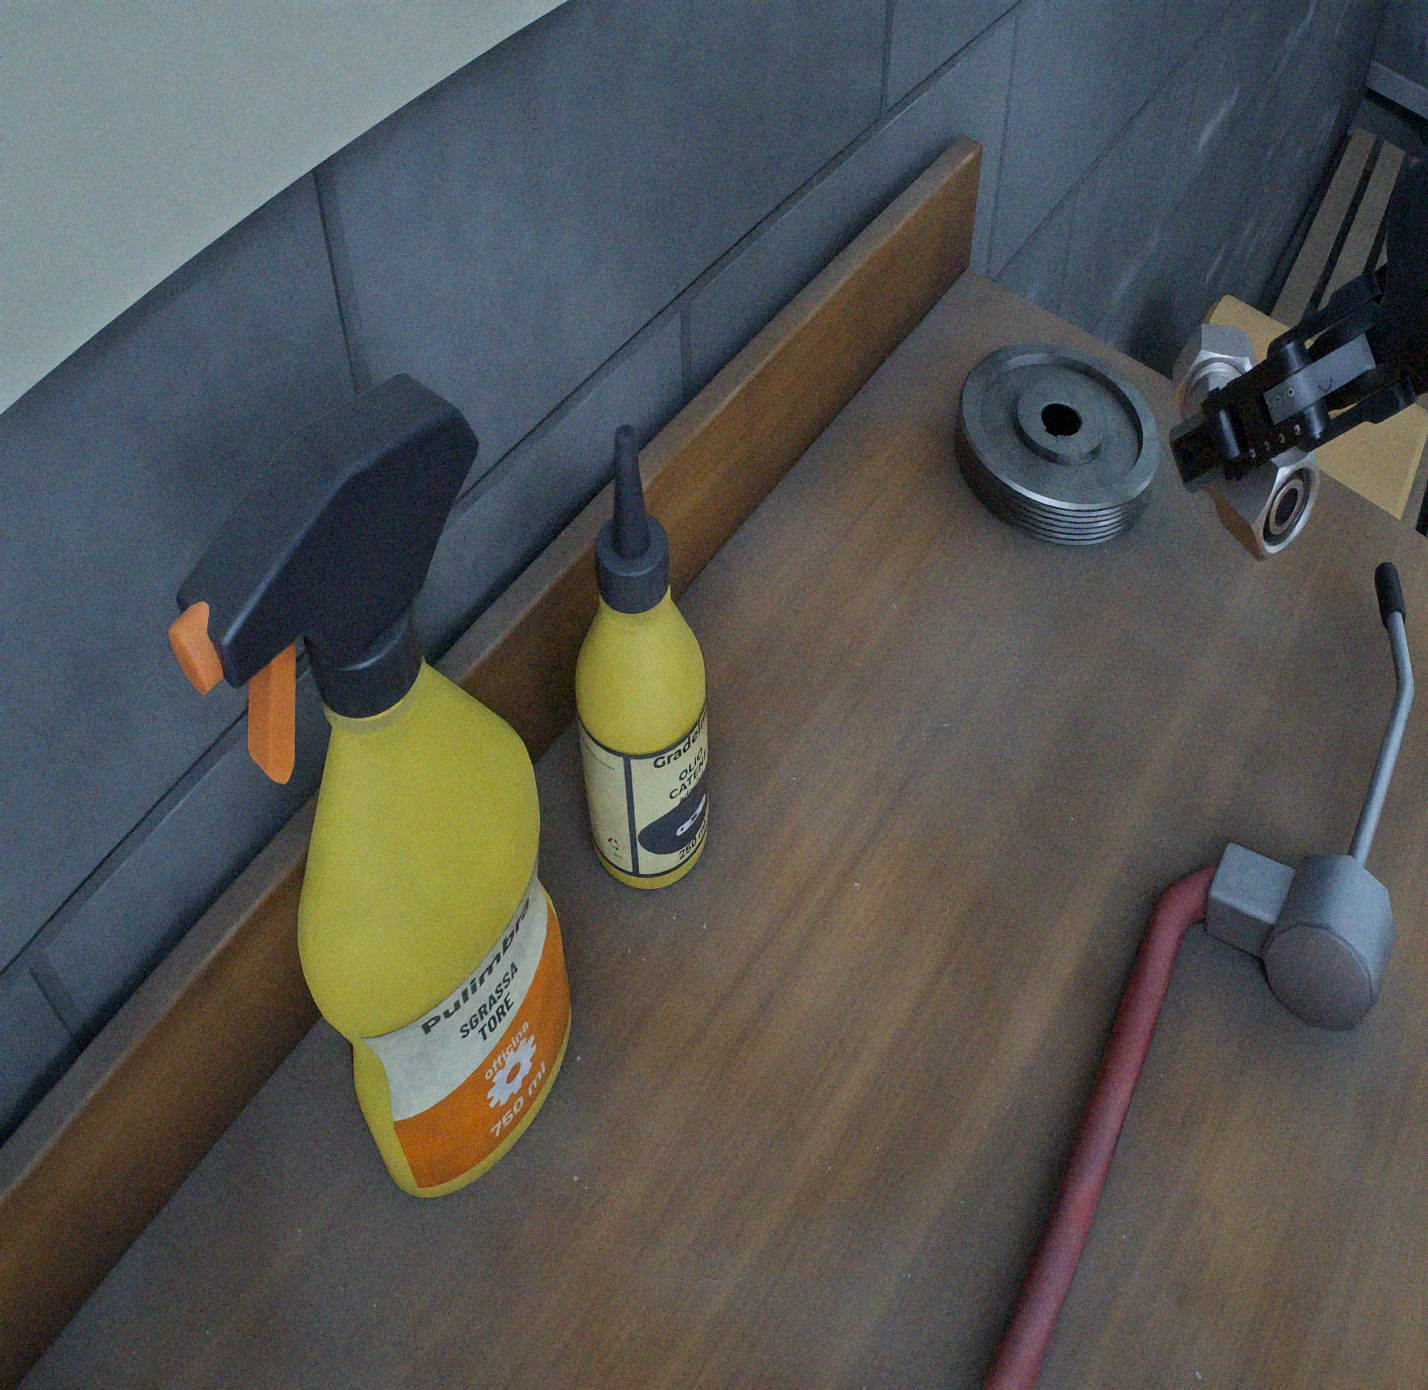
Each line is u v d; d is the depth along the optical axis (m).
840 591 0.655
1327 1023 0.490
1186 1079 0.492
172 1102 0.444
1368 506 0.694
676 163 0.549
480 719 0.386
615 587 0.456
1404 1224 0.447
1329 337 0.355
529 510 0.556
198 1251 0.452
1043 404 0.704
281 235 0.379
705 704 0.508
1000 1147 0.479
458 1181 0.463
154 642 0.395
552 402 0.540
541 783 0.585
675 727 0.489
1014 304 0.806
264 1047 0.484
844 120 0.663
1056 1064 0.499
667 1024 0.513
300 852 0.465
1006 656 0.627
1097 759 0.589
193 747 0.428
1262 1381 0.417
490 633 0.528
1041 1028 0.508
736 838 0.566
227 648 0.277
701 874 0.555
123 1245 0.445
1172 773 0.583
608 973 0.527
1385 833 0.559
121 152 0.301
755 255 0.638
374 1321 0.440
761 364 0.634
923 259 0.758
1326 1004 0.485
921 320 0.795
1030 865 0.555
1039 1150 0.477
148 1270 0.446
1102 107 1.041
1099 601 0.649
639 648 0.473
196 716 0.424
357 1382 0.426
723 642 0.635
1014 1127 0.483
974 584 0.657
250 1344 0.432
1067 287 1.144
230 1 0.311
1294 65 1.840
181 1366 0.425
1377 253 2.525
